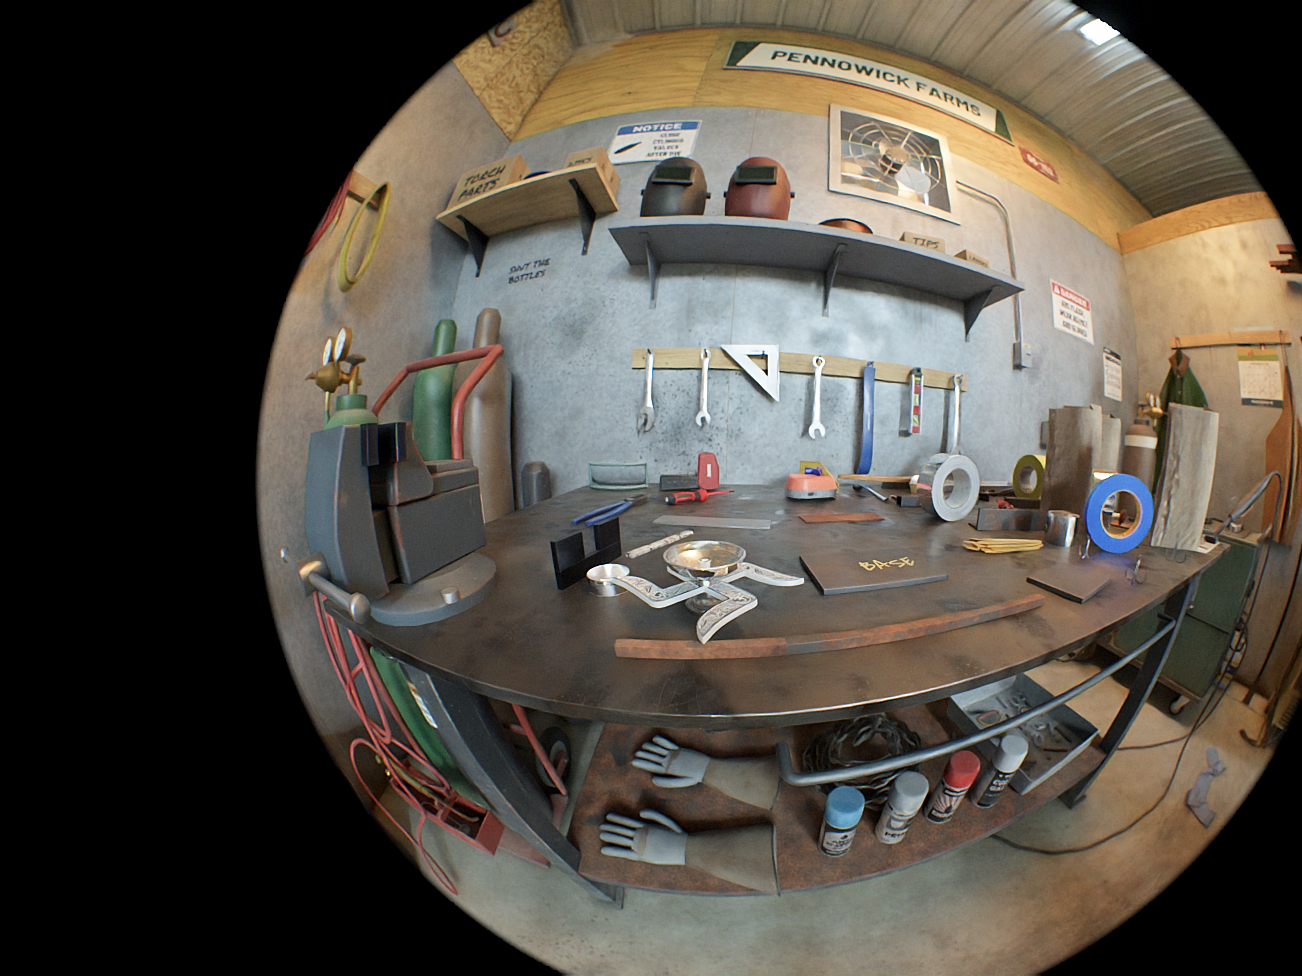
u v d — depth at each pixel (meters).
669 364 0.973
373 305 0.362
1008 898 0.275
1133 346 1.369
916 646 0.227
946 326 1.132
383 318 0.428
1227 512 0.815
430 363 0.466
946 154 1.008
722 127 0.859
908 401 1.146
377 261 0.304
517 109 0.531
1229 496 0.807
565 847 0.262
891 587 0.332
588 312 0.910
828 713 0.167
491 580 0.237
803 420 1.091
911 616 0.272
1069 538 0.445
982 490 0.988
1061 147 1.106
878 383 1.117
